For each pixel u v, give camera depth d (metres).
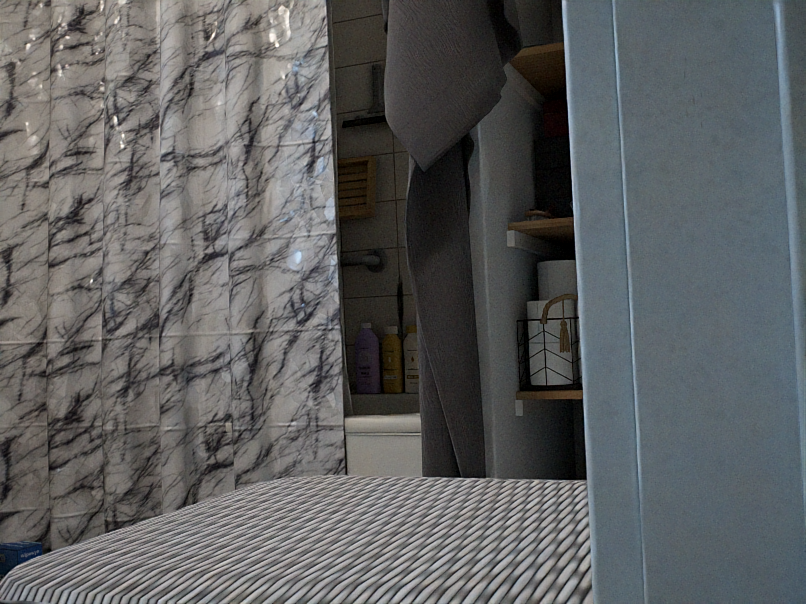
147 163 2.290
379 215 2.901
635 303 0.266
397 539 0.484
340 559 0.447
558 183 2.307
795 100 0.239
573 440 2.648
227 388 2.179
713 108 0.258
